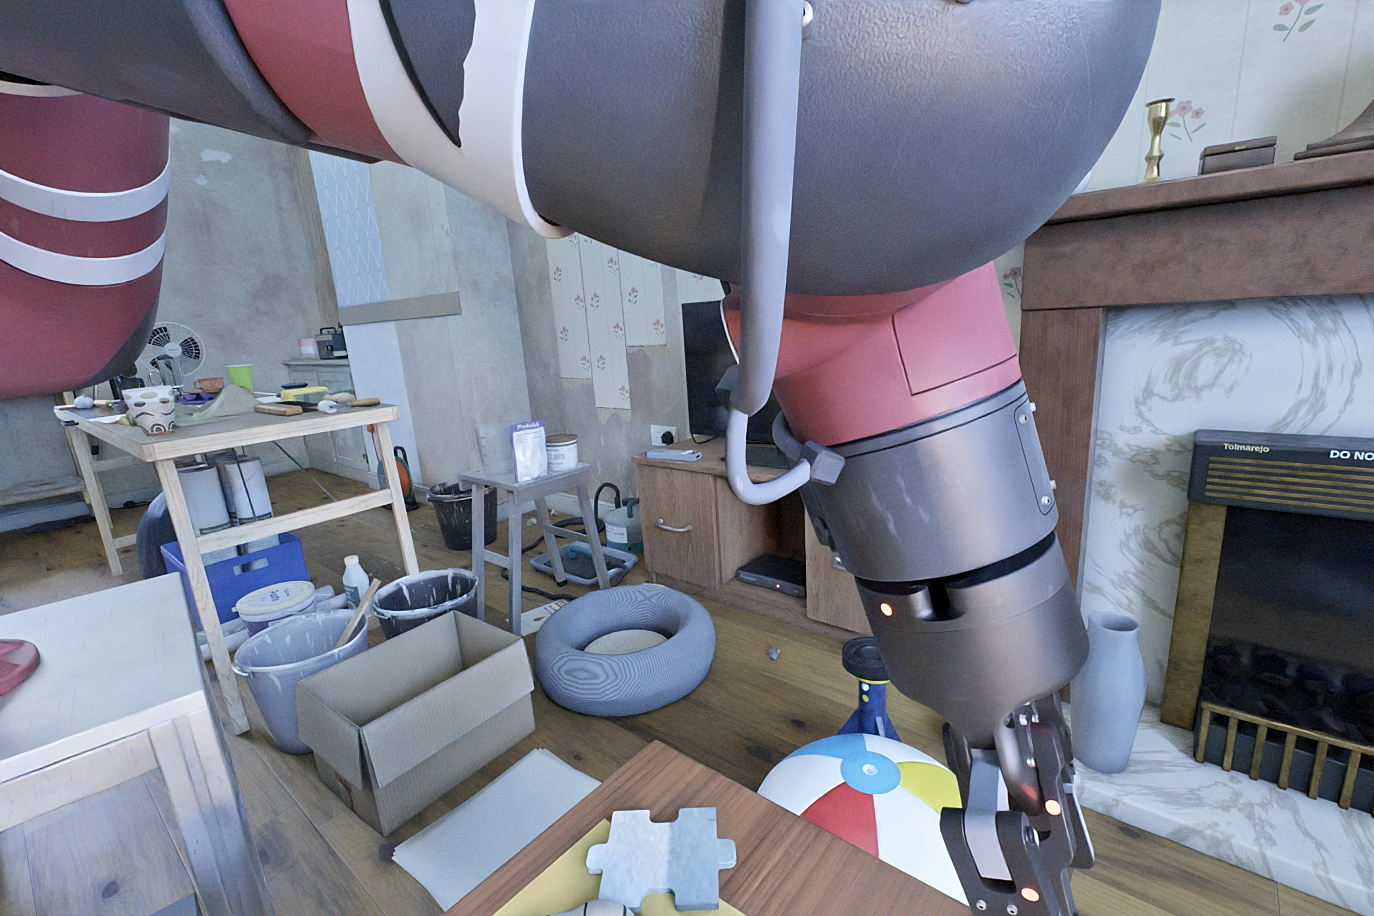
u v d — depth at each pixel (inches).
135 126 14.80
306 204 168.73
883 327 7.06
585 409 112.01
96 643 24.10
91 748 18.67
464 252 108.92
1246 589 46.28
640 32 2.98
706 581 78.76
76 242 16.49
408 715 46.47
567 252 105.77
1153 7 3.21
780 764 34.65
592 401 110.27
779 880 13.68
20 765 17.65
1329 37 38.91
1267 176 36.57
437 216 107.92
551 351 114.59
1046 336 48.44
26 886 43.92
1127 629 44.52
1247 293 40.24
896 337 7.21
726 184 3.45
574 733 56.40
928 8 2.91
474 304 111.41
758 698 59.72
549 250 108.64
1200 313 44.92
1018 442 7.81
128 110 14.38
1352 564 42.30
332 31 3.36
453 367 115.70
